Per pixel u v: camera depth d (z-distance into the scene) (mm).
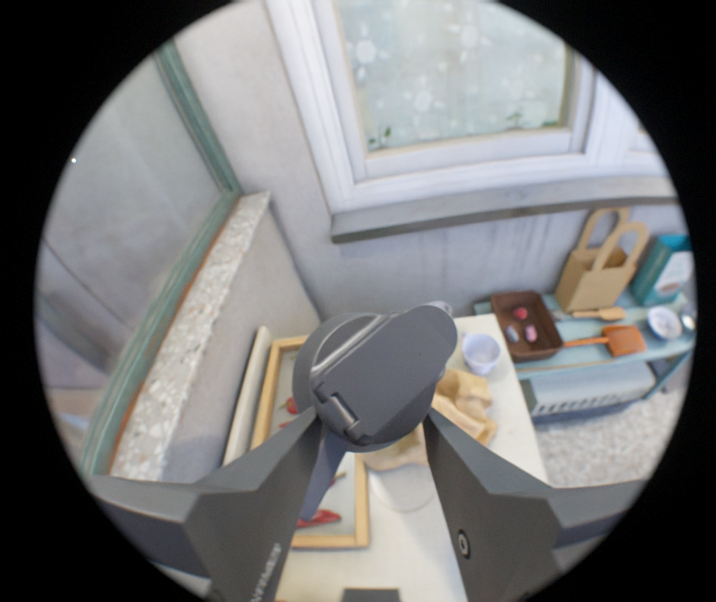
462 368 522
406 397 88
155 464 300
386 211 796
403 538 373
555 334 842
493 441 433
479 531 66
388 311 1102
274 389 554
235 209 676
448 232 830
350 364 88
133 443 322
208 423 441
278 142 640
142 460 305
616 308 879
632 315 879
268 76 535
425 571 341
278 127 614
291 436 89
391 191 785
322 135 670
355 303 1067
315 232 831
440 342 93
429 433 104
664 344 785
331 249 877
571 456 1028
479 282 983
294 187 726
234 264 524
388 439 98
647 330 831
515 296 961
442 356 92
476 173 741
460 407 429
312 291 1018
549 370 830
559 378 983
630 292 935
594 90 567
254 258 661
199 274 527
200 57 494
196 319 446
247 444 491
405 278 970
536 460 401
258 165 680
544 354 809
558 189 724
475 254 891
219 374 488
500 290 1013
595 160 691
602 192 691
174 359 400
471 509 70
